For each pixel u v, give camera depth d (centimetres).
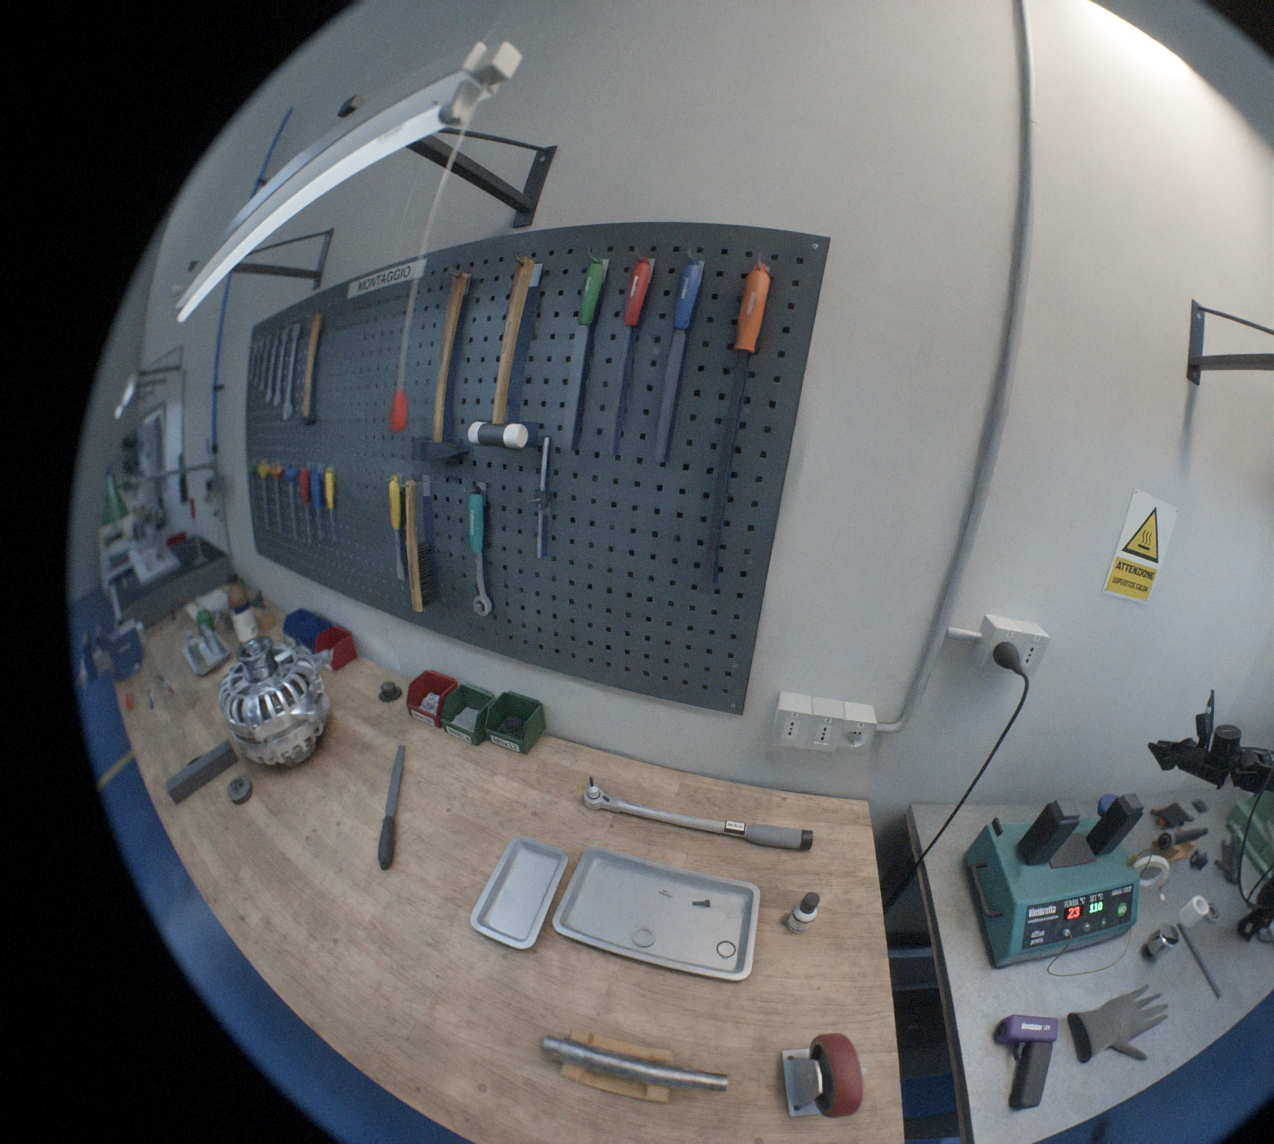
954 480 63.2
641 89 39.9
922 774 83.6
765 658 75.3
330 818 40.3
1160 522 61.9
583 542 68.0
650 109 42.1
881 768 83.2
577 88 38.5
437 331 55.1
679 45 35.4
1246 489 57.2
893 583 69.4
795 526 67.1
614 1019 33.7
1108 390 55.5
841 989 43.8
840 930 54.2
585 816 66.3
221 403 56.4
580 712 82.4
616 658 75.3
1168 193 37.6
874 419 60.9
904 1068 62.6
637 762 82.8
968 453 61.6
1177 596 67.0
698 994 40.5
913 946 104.7
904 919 107.7
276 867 24.7
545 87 37.4
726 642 72.9
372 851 40.4
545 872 52.6
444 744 69.3
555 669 77.3
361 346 54.9
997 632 65.6
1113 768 83.5
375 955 25.4
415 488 65.8
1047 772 83.4
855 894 61.3
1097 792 86.5
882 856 94.4
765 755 83.1
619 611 72.0
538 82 36.5
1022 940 45.2
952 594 67.3
